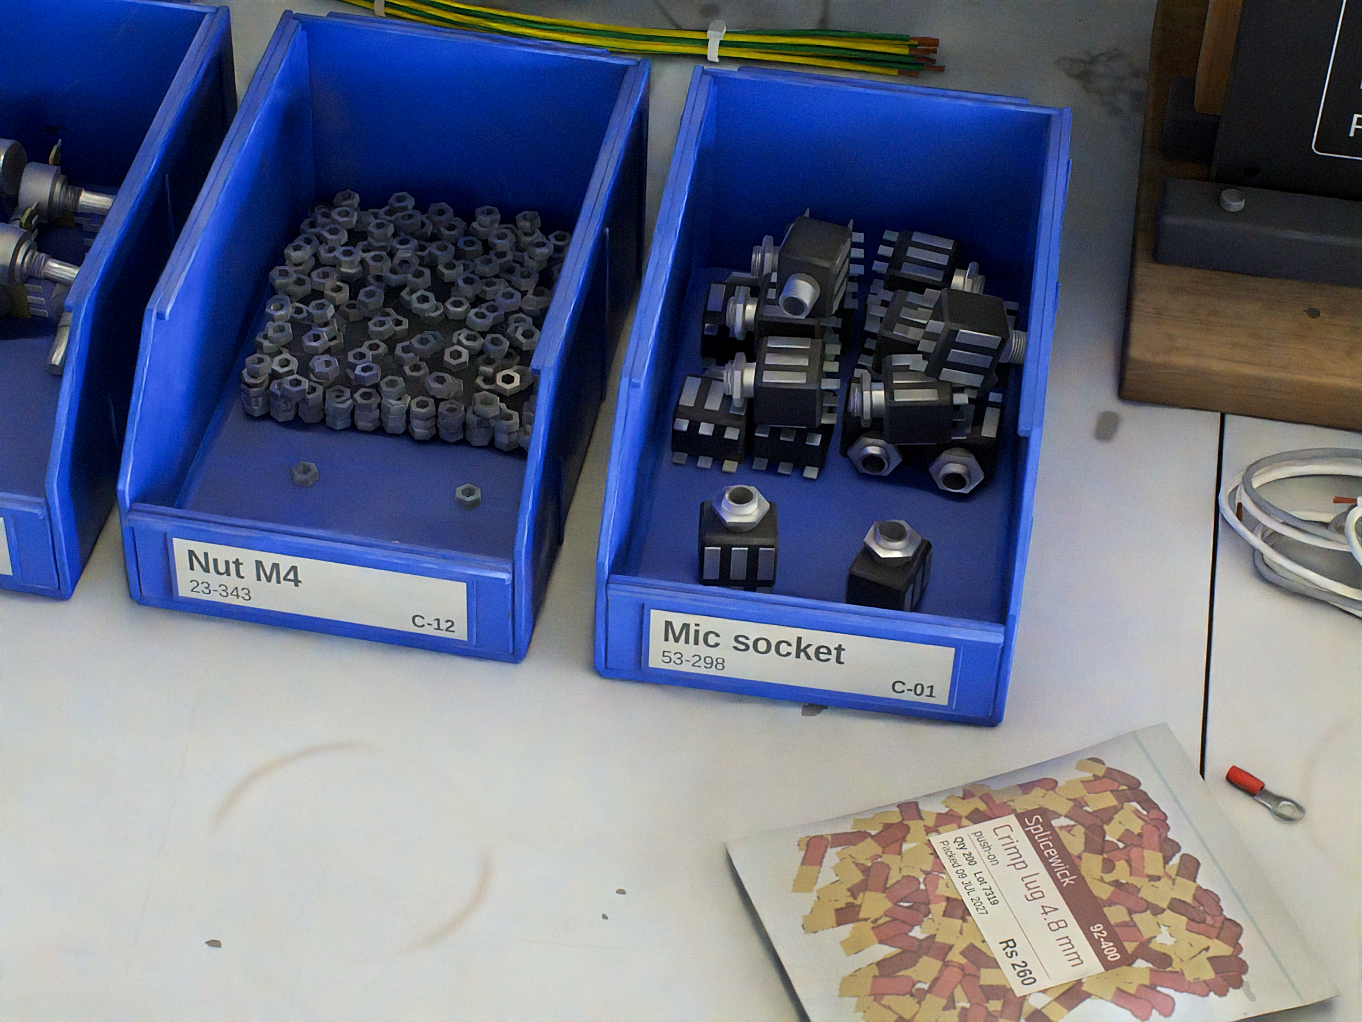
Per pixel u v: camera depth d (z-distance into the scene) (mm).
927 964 730
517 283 882
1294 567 835
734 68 998
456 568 784
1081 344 908
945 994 724
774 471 859
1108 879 750
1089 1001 724
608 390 888
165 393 813
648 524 843
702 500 850
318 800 777
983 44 1011
